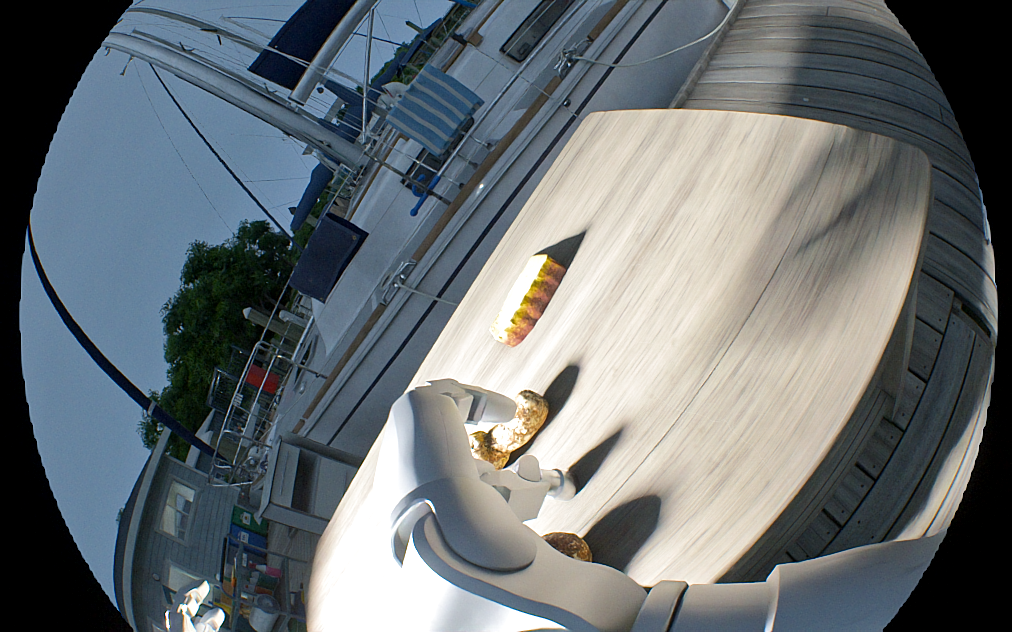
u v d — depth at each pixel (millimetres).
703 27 1935
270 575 2035
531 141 1975
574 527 325
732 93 1527
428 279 2274
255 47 6291
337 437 3030
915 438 510
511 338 519
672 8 1805
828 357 210
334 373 2557
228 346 30911
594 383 391
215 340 29746
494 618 101
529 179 2106
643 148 489
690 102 1772
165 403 41618
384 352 2501
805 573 68
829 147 251
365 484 744
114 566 3929
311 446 2293
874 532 501
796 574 70
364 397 2747
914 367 582
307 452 2158
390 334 2424
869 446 633
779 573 75
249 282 41603
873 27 726
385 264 2733
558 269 507
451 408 219
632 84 1986
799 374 226
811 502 561
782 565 80
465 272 2312
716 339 299
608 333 406
